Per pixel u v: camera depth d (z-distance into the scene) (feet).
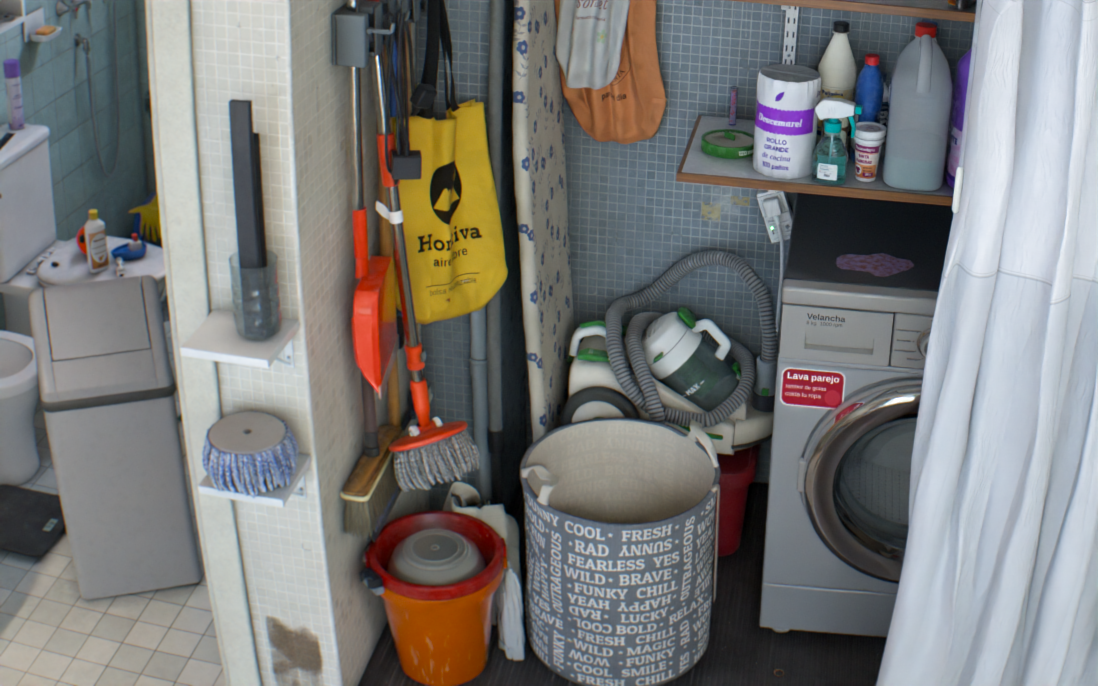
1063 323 7.569
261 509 8.164
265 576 8.319
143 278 11.240
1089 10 7.046
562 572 8.988
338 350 8.409
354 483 8.573
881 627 9.897
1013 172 7.681
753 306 11.380
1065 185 7.474
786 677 9.565
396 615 8.817
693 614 9.418
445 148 8.999
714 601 10.295
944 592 8.198
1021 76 7.662
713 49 10.752
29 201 14.103
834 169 9.727
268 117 7.405
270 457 7.548
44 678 10.107
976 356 7.807
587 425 9.927
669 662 9.335
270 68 7.323
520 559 10.509
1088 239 7.668
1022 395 7.873
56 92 15.645
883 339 9.169
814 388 9.308
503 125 10.183
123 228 17.661
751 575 10.646
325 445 8.229
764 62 10.780
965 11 9.390
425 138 9.030
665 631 9.216
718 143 10.123
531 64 9.735
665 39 10.732
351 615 8.788
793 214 10.201
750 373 10.736
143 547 11.278
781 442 9.434
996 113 7.444
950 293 7.830
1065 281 7.488
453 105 9.155
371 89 8.731
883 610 9.851
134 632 10.913
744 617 10.163
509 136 10.402
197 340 7.384
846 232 9.944
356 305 8.231
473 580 8.766
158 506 11.261
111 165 17.221
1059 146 7.460
